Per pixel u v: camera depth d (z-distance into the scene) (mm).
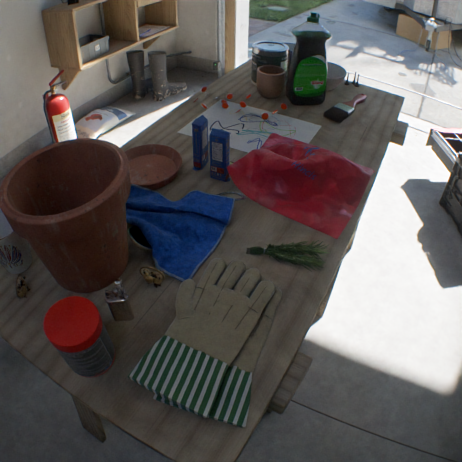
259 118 999
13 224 460
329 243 681
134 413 456
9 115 1937
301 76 996
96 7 2154
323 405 1171
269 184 766
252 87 1145
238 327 533
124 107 2631
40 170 570
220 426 449
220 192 778
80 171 607
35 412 1103
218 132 729
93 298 588
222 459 416
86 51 1977
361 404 1166
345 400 1180
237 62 2891
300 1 5506
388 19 5111
